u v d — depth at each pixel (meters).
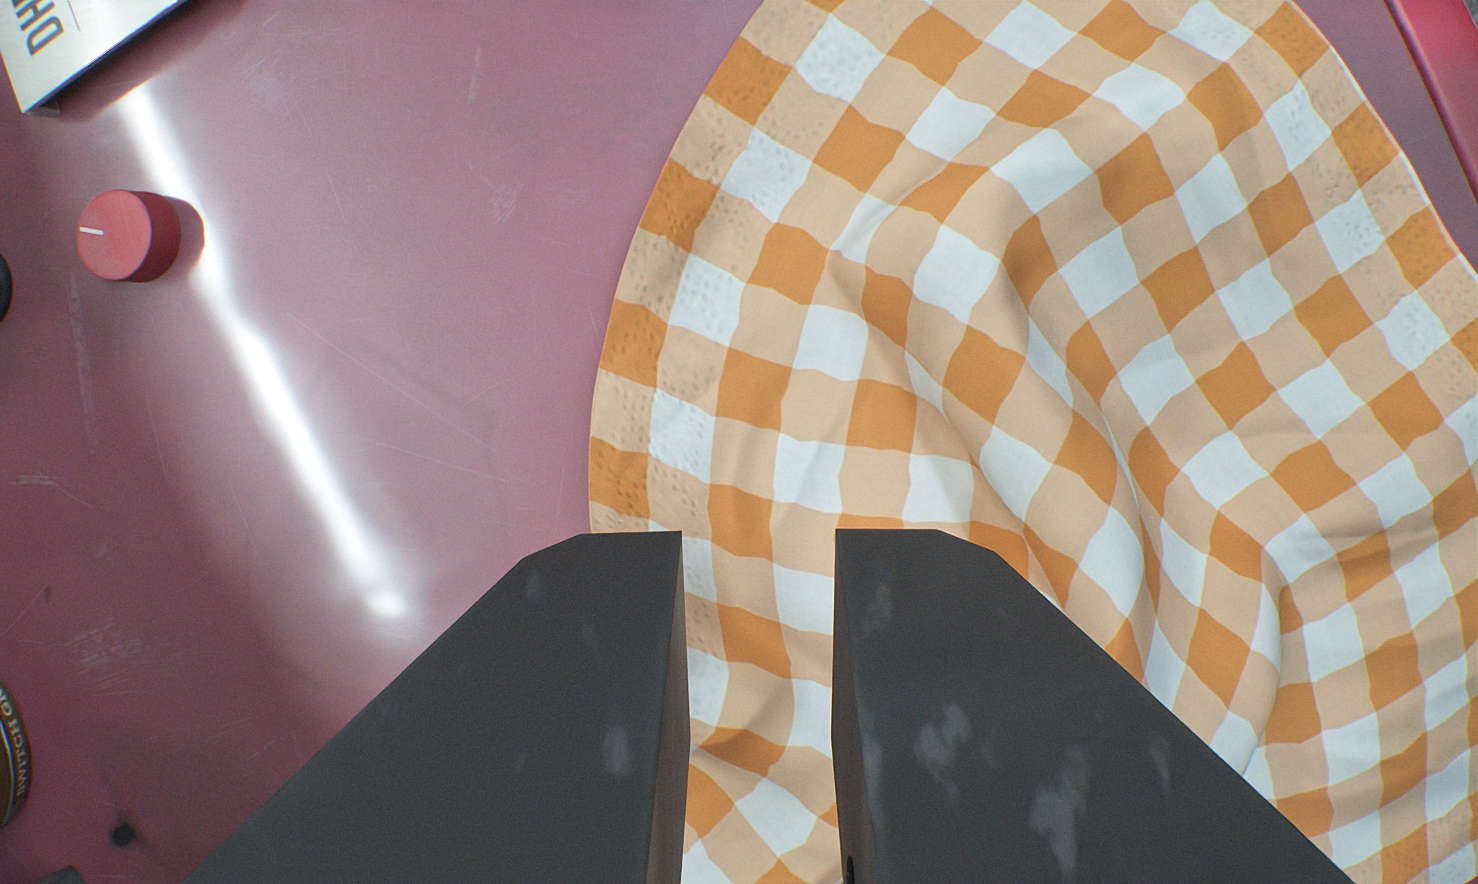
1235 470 0.281
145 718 0.299
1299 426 0.279
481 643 0.107
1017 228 0.252
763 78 0.274
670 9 0.276
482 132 0.280
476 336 0.285
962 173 0.253
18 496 0.294
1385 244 0.273
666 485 0.272
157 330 0.288
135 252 0.271
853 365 0.282
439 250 0.284
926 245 0.252
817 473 0.284
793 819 0.259
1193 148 0.254
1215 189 0.259
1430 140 0.272
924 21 0.272
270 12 0.279
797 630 0.267
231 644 0.296
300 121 0.281
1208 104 0.254
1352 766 0.283
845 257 0.270
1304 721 0.285
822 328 0.281
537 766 0.091
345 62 0.279
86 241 0.271
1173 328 0.273
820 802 0.254
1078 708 0.096
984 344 0.247
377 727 0.096
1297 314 0.276
